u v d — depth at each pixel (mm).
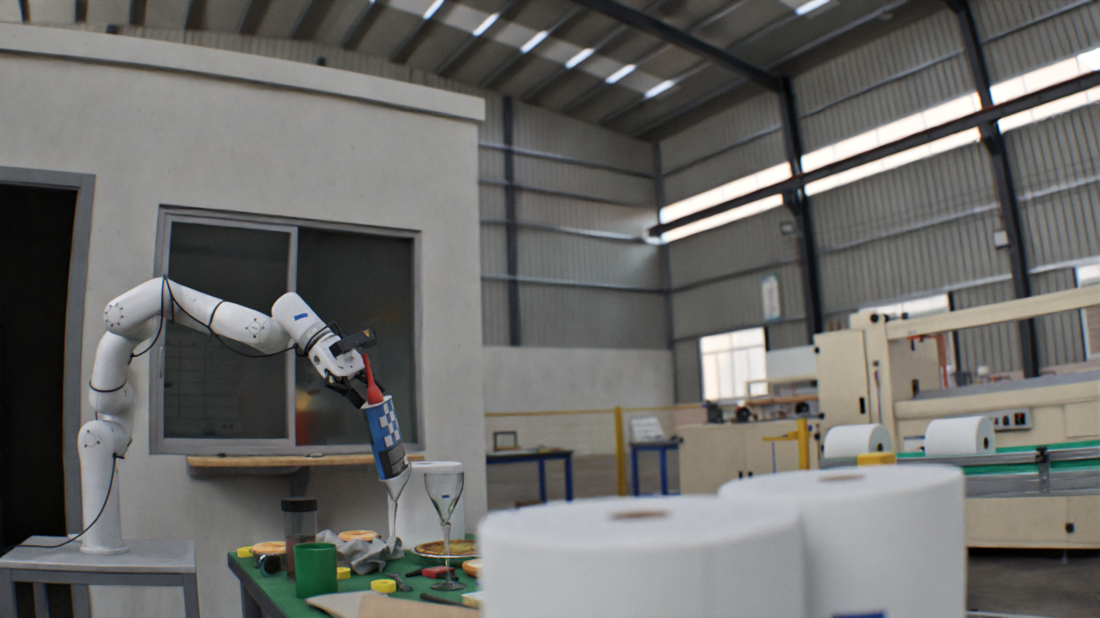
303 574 1212
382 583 1312
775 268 19886
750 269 21299
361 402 1493
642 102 22553
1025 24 13996
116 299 1477
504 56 20084
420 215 3346
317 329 1536
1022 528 3684
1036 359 13688
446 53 19961
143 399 2541
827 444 2806
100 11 15276
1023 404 3777
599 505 583
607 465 16281
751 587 400
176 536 2505
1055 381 3846
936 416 4313
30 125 2431
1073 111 13203
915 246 16797
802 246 19221
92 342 2466
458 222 3449
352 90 3231
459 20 18302
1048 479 1944
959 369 15474
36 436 5013
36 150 2436
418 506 1757
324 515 2849
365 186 3220
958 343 15610
